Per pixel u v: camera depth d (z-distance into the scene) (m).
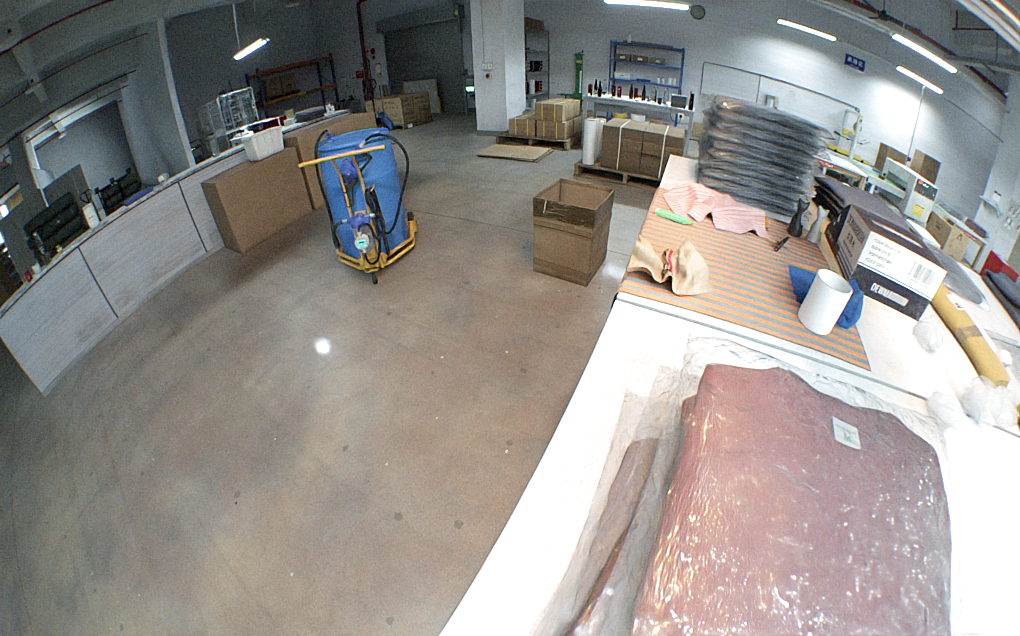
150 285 2.305
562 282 2.207
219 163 2.662
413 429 1.417
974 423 0.260
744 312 0.566
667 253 0.650
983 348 0.331
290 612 0.784
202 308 2.147
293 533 1.021
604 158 3.592
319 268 2.472
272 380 1.616
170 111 4.677
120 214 1.840
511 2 4.294
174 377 1.593
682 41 5.231
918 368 0.402
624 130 3.301
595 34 5.946
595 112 5.028
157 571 0.733
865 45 3.141
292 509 1.097
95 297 1.758
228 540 0.942
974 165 2.512
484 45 4.698
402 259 2.500
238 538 0.959
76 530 0.666
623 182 3.600
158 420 1.335
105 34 2.260
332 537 1.032
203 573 0.804
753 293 0.609
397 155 5.009
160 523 0.906
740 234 0.809
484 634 0.237
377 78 8.945
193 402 1.461
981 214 2.047
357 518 1.100
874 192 3.144
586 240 1.973
